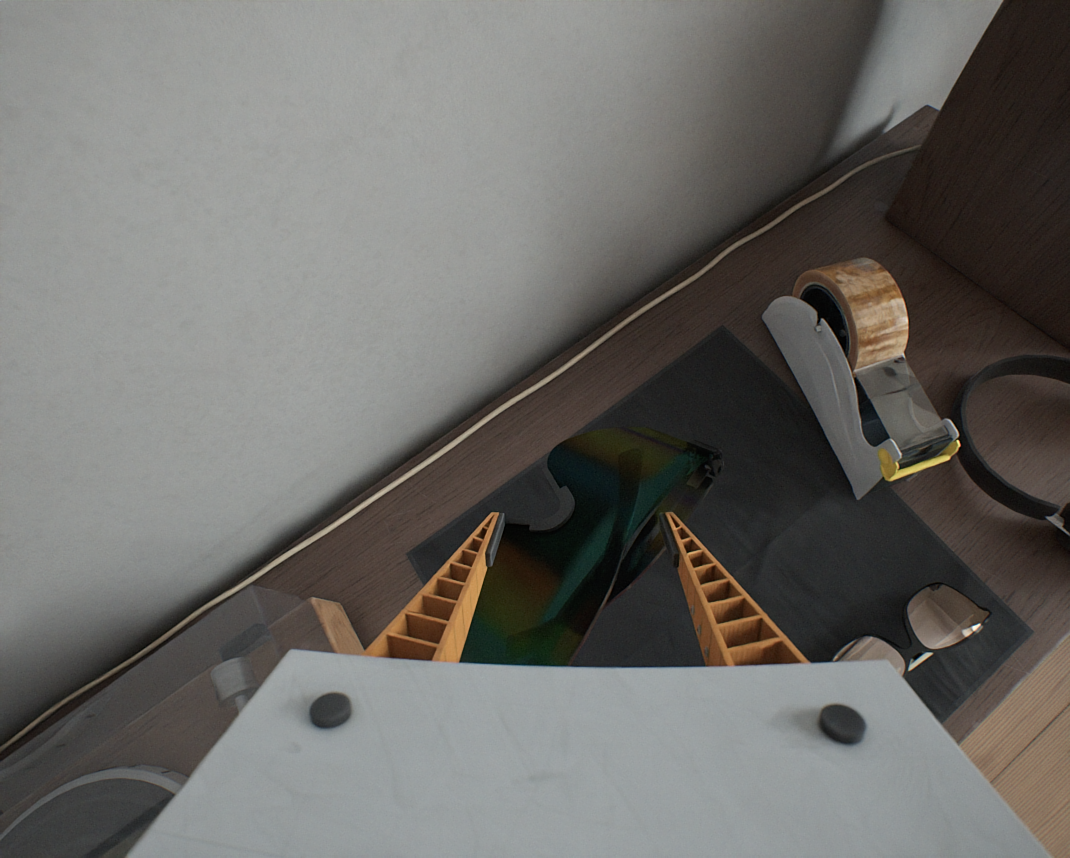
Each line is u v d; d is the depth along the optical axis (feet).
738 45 1.242
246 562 1.701
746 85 1.378
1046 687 2.830
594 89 1.113
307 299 1.103
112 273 0.808
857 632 1.224
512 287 1.478
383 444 1.676
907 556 1.272
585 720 0.228
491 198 1.193
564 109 1.112
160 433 1.111
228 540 1.553
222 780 0.195
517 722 0.229
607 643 1.333
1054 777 2.651
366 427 1.559
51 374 0.861
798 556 1.332
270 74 0.738
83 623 1.410
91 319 0.839
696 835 0.169
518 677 0.259
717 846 0.164
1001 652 1.135
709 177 1.618
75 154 0.661
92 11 0.569
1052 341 1.432
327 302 1.141
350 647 1.324
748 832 0.168
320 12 0.712
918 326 1.537
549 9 0.909
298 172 0.885
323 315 1.161
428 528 1.558
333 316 1.181
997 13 1.103
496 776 0.199
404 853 0.167
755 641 0.403
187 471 1.245
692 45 1.163
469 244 1.263
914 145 1.853
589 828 0.175
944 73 2.018
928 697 1.129
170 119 0.701
